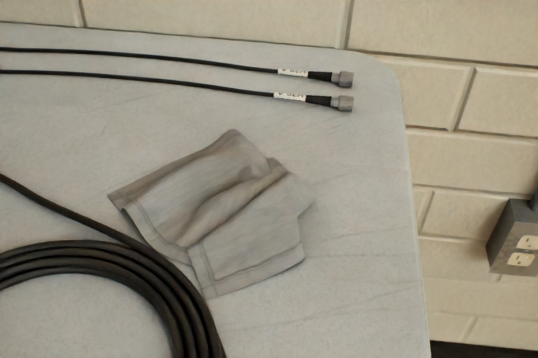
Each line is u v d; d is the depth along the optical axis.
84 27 0.648
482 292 0.932
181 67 0.562
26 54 0.570
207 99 0.525
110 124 0.494
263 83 0.547
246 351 0.344
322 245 0.406
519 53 0.615
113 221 0.415
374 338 0.353
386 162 0.472
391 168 0.466
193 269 0.386
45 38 0.593
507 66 0.628
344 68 0.571
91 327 0.352
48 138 0.478
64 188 0.437
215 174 0.433
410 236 0.415
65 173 0.449
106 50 0.579
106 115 0.503
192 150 0.474
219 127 0.496
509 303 0.946
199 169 0.434
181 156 0.468
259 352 0.344
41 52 0.573
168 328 0.343
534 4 0.574
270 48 0.593
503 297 0.936
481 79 0.644
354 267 0.393
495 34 0.602
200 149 0.475
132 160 0.462
